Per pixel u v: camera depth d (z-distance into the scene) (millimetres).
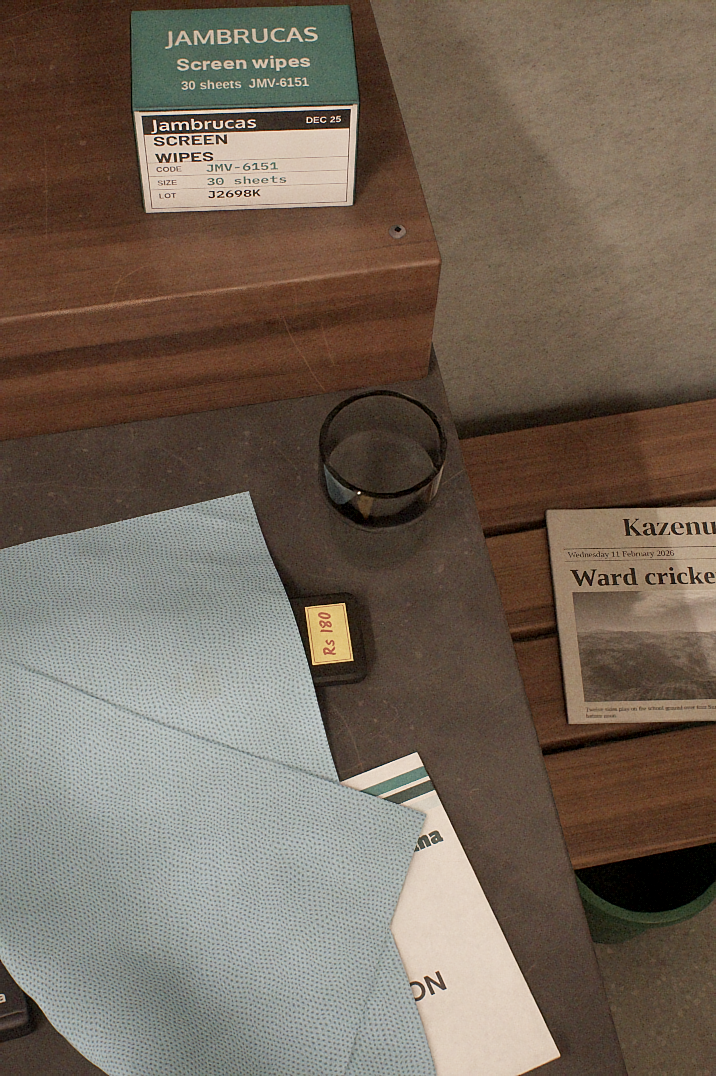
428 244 791
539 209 1256
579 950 733
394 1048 706
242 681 769
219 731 766
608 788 1278
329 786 759
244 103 737
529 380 1463
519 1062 706
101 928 718
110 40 848
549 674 1322
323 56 752
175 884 738
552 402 1503
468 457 1417
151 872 740
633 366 1476
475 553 826
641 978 1650
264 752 766
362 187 807
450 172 1199
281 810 753
